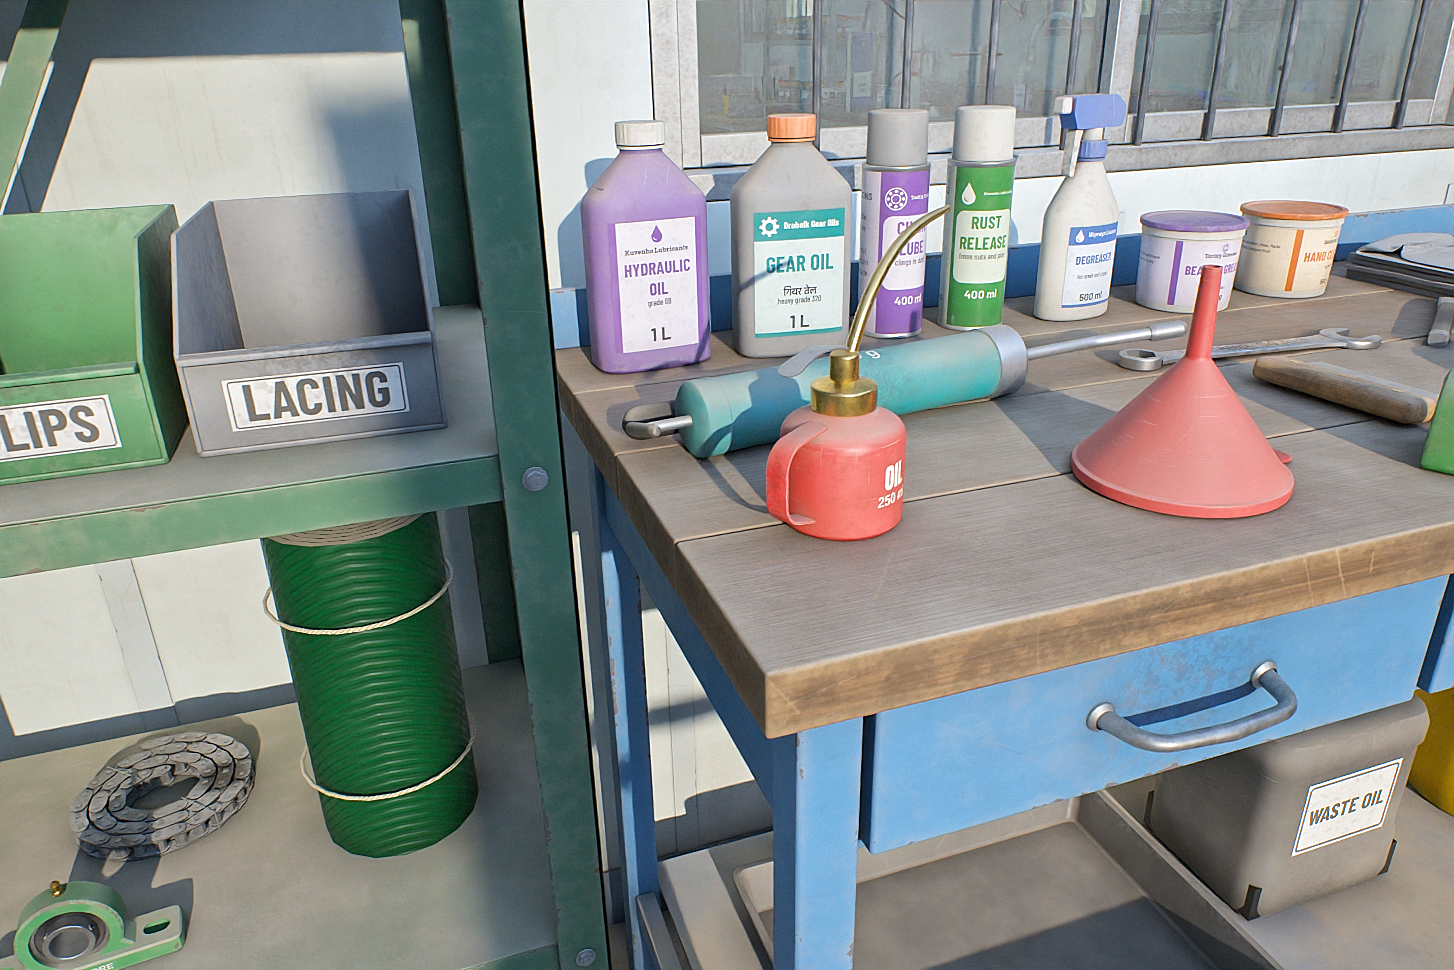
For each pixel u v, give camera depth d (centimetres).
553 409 61.3
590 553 122.3
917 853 127.8
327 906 81.9
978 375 81.6
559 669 68.4
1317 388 82.0
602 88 102.8
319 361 62.1
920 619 53.3
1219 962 112.3
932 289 113.6
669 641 130.6
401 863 86.1
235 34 90.8
